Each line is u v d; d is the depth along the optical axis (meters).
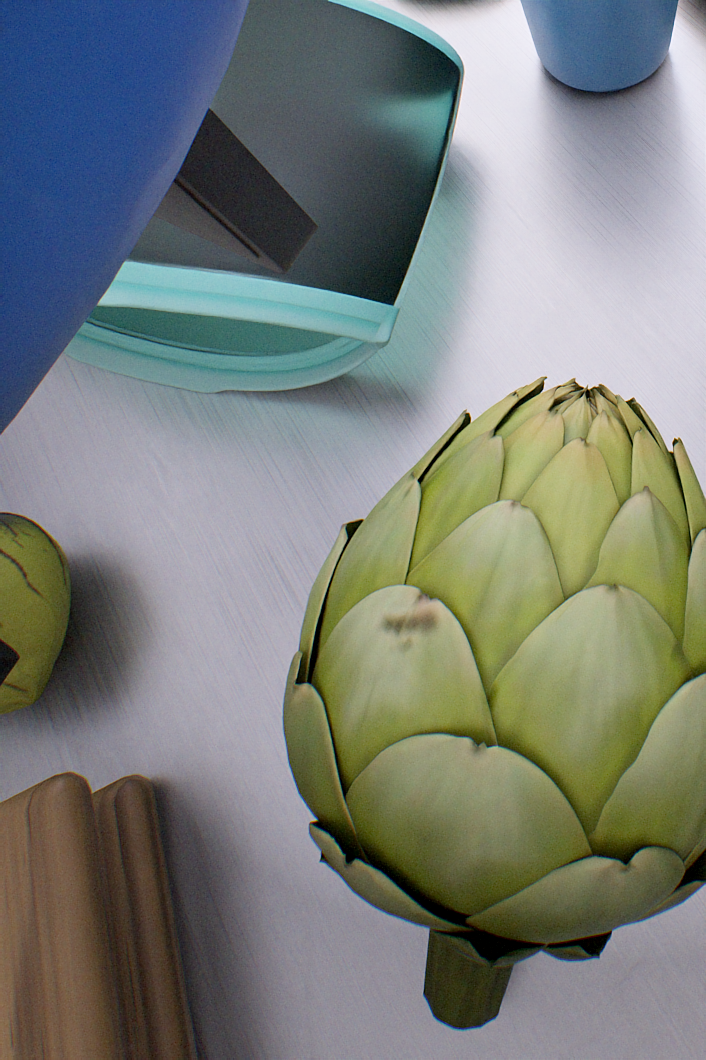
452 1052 0.184
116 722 0.220
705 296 0.277
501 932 0.141
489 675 0.141
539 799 0.134
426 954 0.193
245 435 0.258
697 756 0.146
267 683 0.223
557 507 0.153
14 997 0.161
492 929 0.141
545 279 0.283
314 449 0.255
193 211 0.059
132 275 0.221
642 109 0.319
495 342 0.271
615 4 0.278
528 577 0.147
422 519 0.159
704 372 0.263
